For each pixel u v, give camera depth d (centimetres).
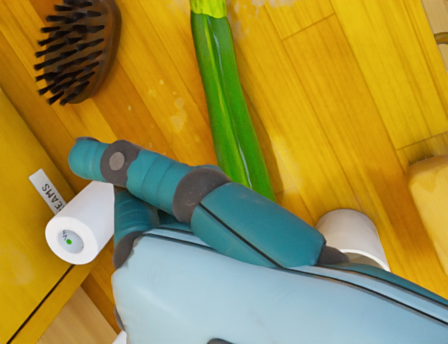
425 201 28.6
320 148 32.3
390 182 32.2
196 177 11.4
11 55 35.1
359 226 31.3
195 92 32.8
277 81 30.9
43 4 32.6
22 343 29.6
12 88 36.5
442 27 94.3
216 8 27.6
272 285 8.8
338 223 31.8
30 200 34.7
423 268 34.7
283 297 8.6
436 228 29.3
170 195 11.6
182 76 32.5
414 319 7.8
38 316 31.5
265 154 33.6
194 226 10.7
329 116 31.1
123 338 31.9
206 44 28.1
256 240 9.6
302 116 31.6
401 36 27.8
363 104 30.2
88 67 30.0
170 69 32.4
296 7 28.5
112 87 34.2
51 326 40.2
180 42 31.4
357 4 27.6
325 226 32.4
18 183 34.3
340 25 28.3
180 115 33.9
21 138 36.2
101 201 34.0
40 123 37.4
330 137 31.8
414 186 28.4
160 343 10.3
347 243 29.0
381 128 30.6
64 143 37.7
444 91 28.6
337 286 8.4
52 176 37.7
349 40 28.6
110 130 36.0
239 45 30.5
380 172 32.0
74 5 30.0
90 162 13.3
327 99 30.6
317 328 7.9
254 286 8.9
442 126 29.6
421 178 28.0
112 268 42.9
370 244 29.4
